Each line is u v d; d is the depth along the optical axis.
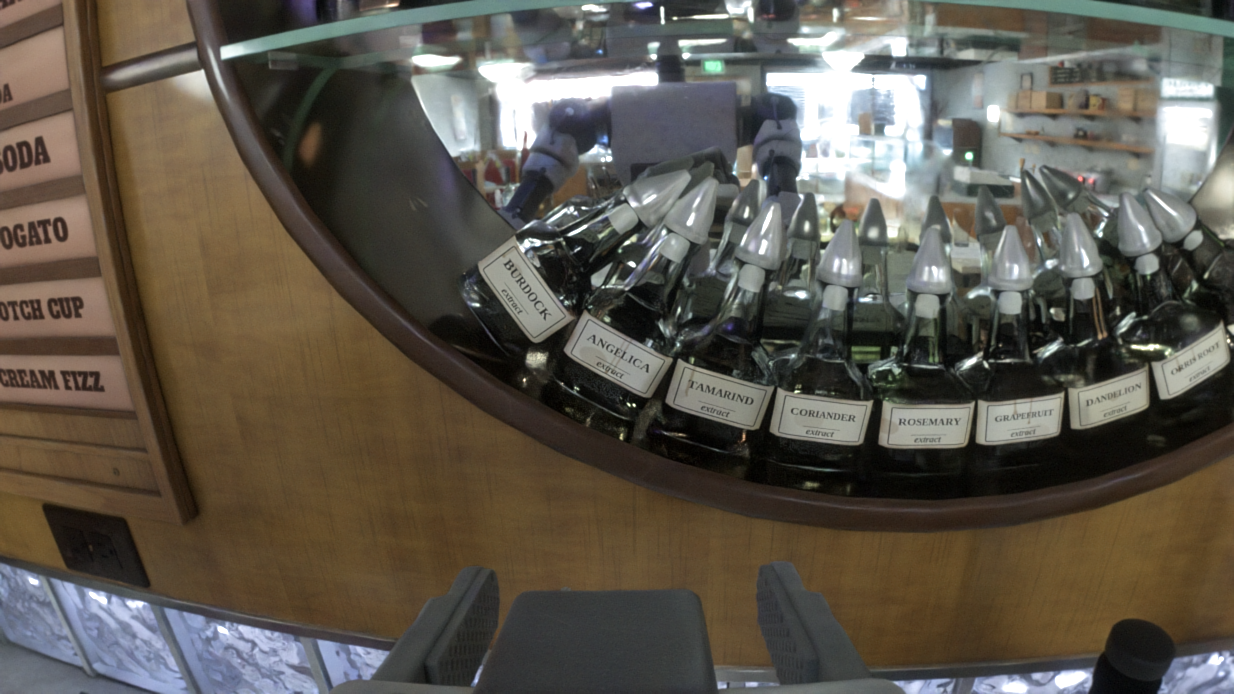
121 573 0.493
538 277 0.376
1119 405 0.346
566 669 0.083
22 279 0.391
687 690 0.077
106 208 0.365
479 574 0.205
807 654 0.145
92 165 0.352
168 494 0.429
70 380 0.418
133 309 0.394
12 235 0.385
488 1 0.298
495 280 0.381
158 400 0.417
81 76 0.333
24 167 0.365
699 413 0.389
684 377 0.384
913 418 0.371
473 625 0.180
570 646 0.090
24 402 0.436
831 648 0.145
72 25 0.322
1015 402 0.357
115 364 0.404
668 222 0.378
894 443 0.378
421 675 0.146
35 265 0.385
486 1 0.298
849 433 0.380
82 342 0.399
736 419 0.387
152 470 0.438
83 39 0.329
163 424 0.422
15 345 0.413
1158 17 0.246
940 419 0.368
